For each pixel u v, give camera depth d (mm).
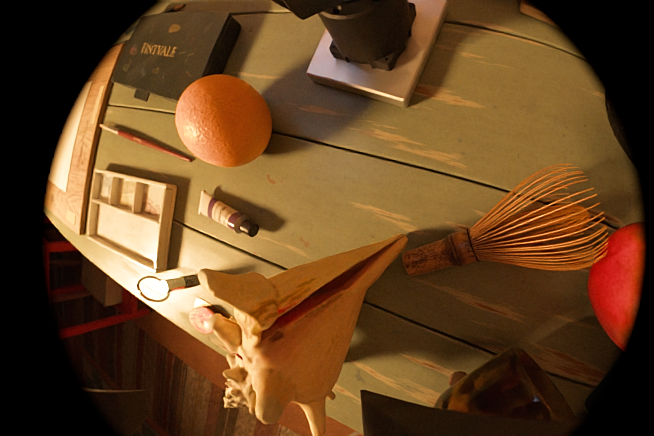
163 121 293
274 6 240
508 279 187
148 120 303
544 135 174
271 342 146
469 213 194
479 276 194
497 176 187
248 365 144
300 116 235
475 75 187
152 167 301
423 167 206
